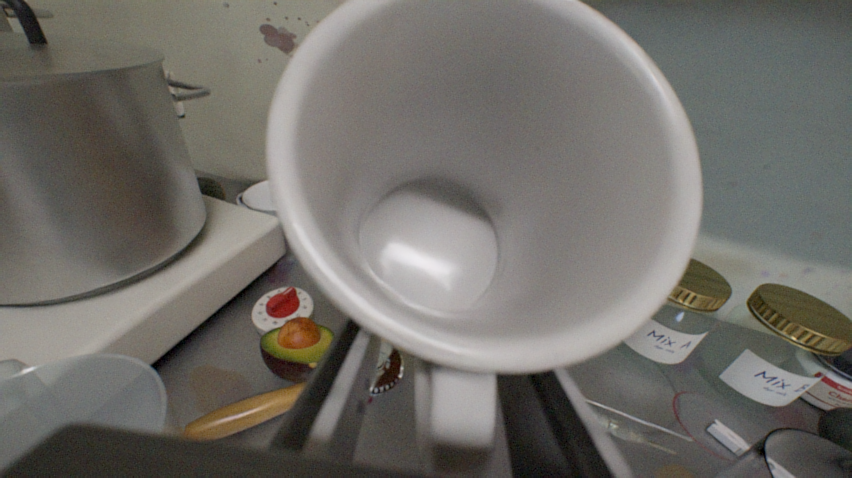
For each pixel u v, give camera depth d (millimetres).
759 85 327
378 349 98
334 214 76
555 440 55
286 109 62
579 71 85
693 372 374
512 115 109
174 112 316
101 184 253
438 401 74
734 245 405
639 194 75
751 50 317
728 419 331
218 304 361
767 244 392
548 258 103
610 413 324
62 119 223
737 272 418
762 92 328
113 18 562
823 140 330
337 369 64
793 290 332
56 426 242
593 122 88
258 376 321
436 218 177
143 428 274
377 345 94
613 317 57
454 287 168
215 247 364
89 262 267
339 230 74
